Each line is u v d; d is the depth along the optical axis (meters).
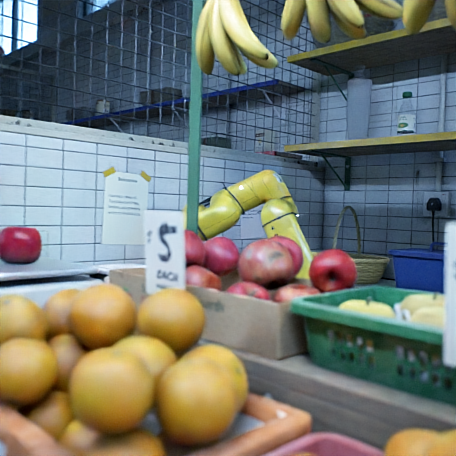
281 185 1.306
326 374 0.567
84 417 0.414
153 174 1.571
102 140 1.439
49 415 0.539
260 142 2.304
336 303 0.657
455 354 0.428
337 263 0.714
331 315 0.554
